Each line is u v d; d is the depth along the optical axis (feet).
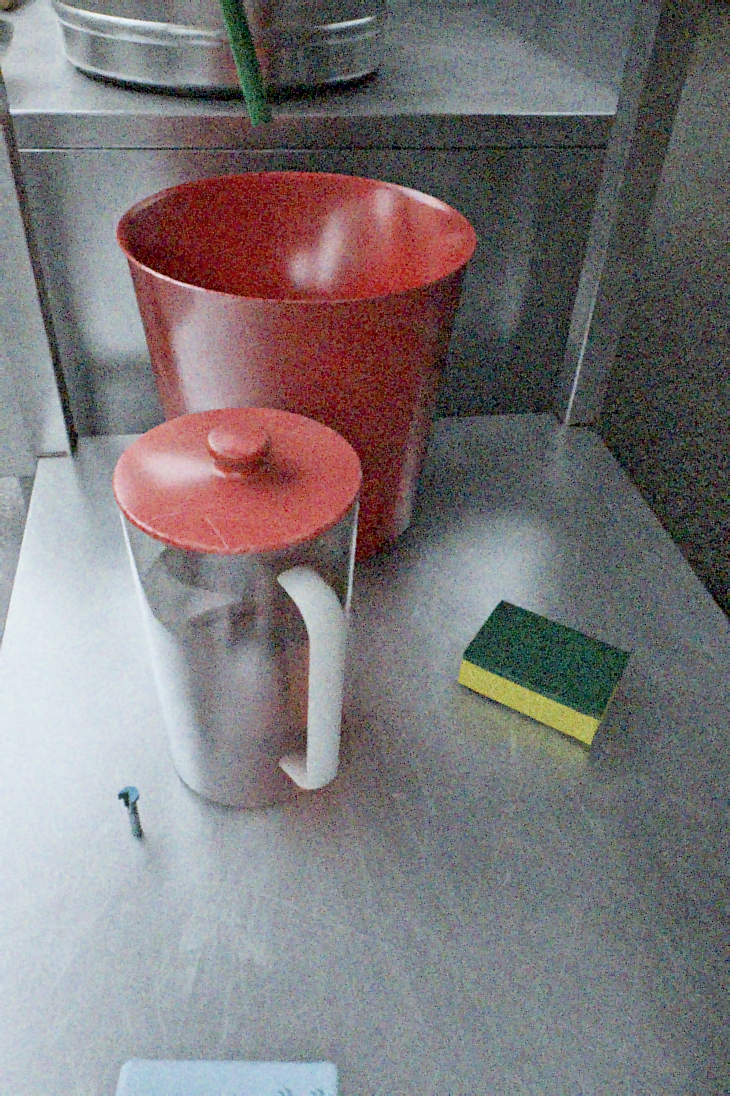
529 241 2.912
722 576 3.393
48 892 1.602
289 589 1.310
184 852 1.676
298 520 1.342
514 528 2.503
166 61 2.552
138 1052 1.403
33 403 2.573
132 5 2.486
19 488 3.642
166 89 2.621
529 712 1.948
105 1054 1.399
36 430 2.630
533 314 3.086
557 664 1.956
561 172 2.784
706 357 4.852
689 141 8.371
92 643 2.086
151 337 2.014
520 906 1.618
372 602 2.239
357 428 2.008
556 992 1.501
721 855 1.720
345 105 2.641
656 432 4.209
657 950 1.566
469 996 1.490
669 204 6.893
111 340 2.882
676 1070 1.416
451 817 1.760
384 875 1.656
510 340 3.137
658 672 2.093
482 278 2.966
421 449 2.267
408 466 2.236
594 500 2.627
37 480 2.585
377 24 2.781
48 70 2.809
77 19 2.604
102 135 2.494
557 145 2.729
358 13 2.676
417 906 1.610
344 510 1.372
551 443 2.867
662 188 7.206
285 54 2.580
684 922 1.609
